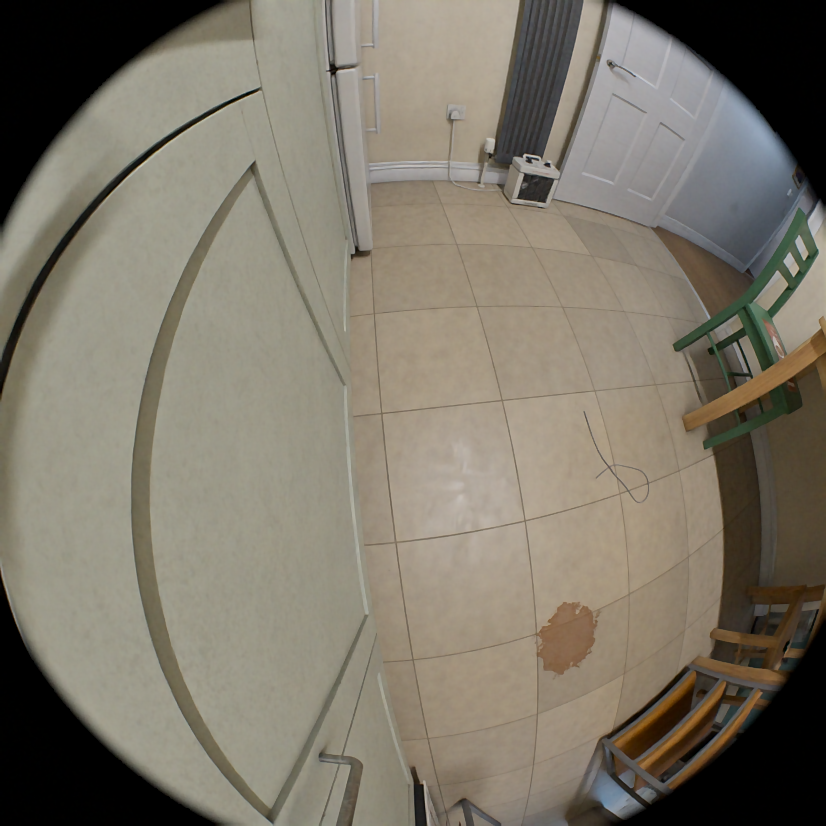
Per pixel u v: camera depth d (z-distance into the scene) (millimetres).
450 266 941
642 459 730
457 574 627
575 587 609
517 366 814
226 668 84
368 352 813
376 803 103
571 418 767
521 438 744
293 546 226
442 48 443
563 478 710
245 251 175
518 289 918
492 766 374
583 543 650
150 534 74
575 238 1068
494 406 771
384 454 720
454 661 545
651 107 410
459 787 327
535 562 637
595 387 804
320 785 66
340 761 95
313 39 149
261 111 124
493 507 684
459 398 775
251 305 194
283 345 266
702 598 545
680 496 687
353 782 69
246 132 117
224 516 135
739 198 654
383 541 650
